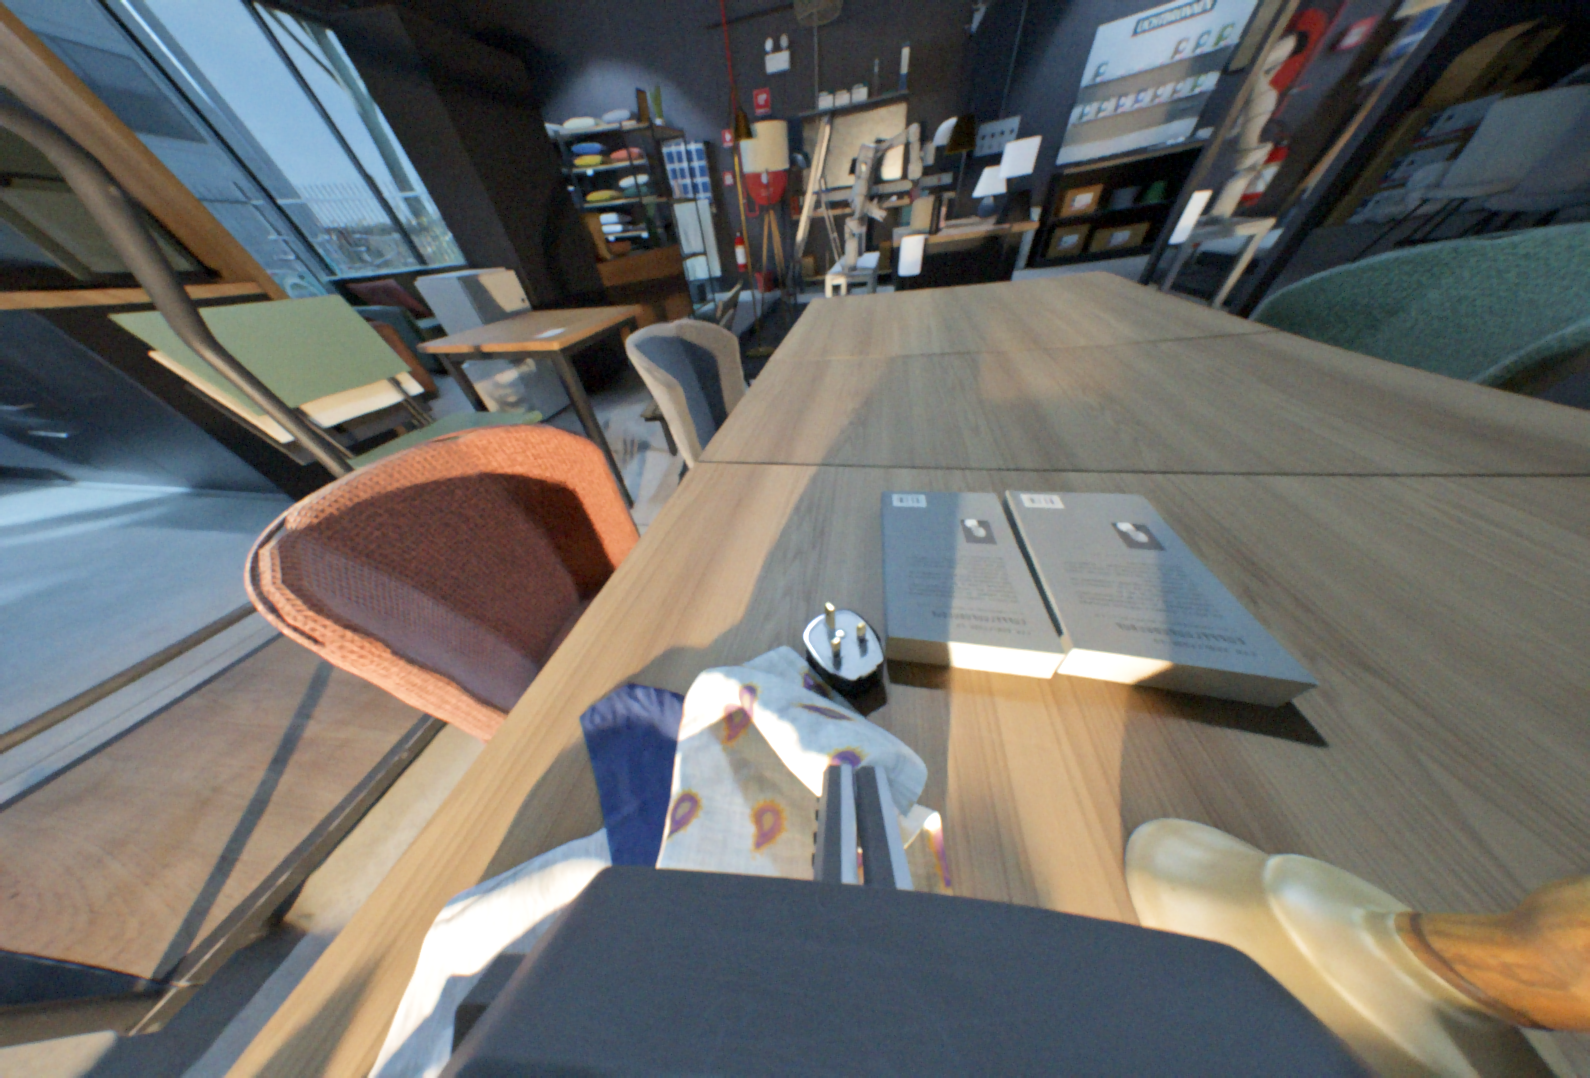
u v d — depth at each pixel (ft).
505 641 1.985
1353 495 1.227
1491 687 0.819
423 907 0.696
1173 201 15.356
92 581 5.813
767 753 0.761
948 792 0.729
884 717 0.840
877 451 1.721
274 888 2.404
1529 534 1.077
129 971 2.260
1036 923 0.180
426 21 6.738
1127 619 0.862
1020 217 7.455
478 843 0.751
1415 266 2.618
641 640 1.058
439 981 0.619
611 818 0.733
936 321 3.268
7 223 5.356
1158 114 14.845
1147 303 2.951
